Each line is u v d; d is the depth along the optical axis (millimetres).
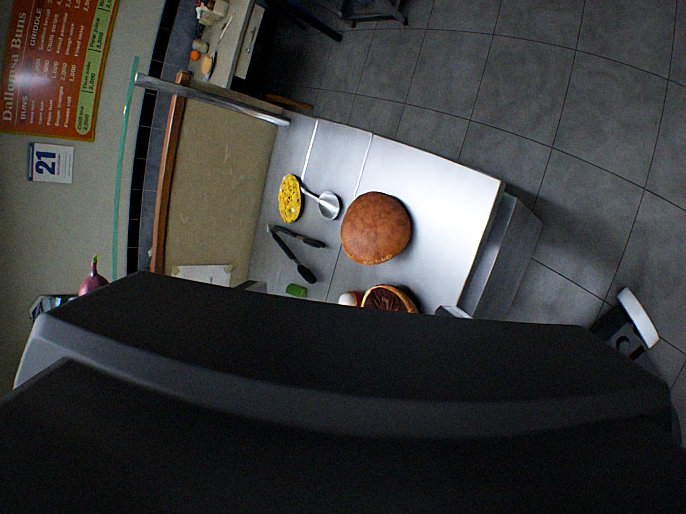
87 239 2001
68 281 1958
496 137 1150
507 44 1080
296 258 661
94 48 1523
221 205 724
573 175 929
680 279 636
